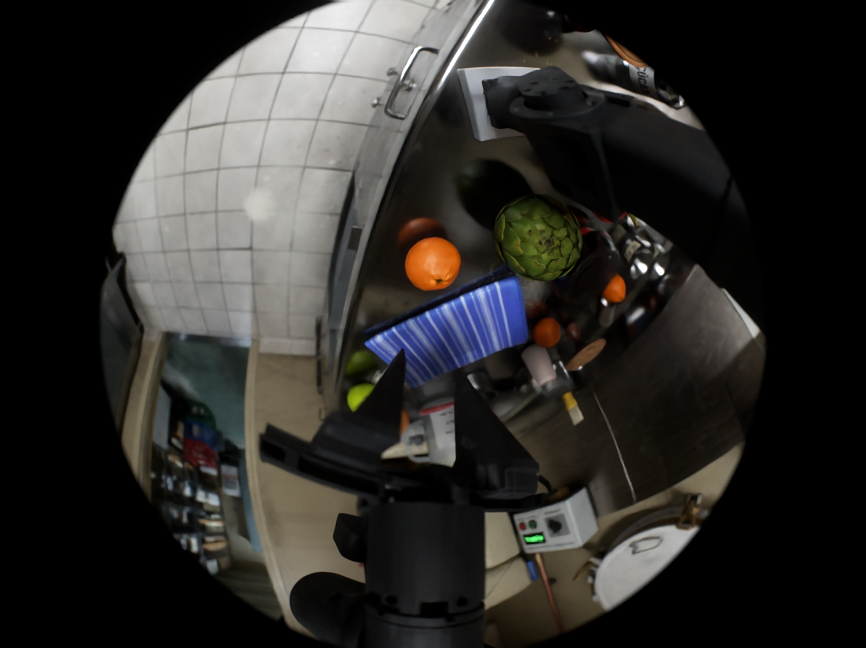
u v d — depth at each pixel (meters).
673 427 0.376
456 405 0.182
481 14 0.087
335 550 0.855
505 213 0.236
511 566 0.606
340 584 0.081
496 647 0.469
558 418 0.748
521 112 0.097
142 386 0.759
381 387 0.122
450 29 0.183
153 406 0.819
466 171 0.236
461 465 0.155
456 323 0.405
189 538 0.909
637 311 0.512
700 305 0.342
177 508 0.984
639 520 0.362
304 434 1.257
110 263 0.497
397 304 0.357
